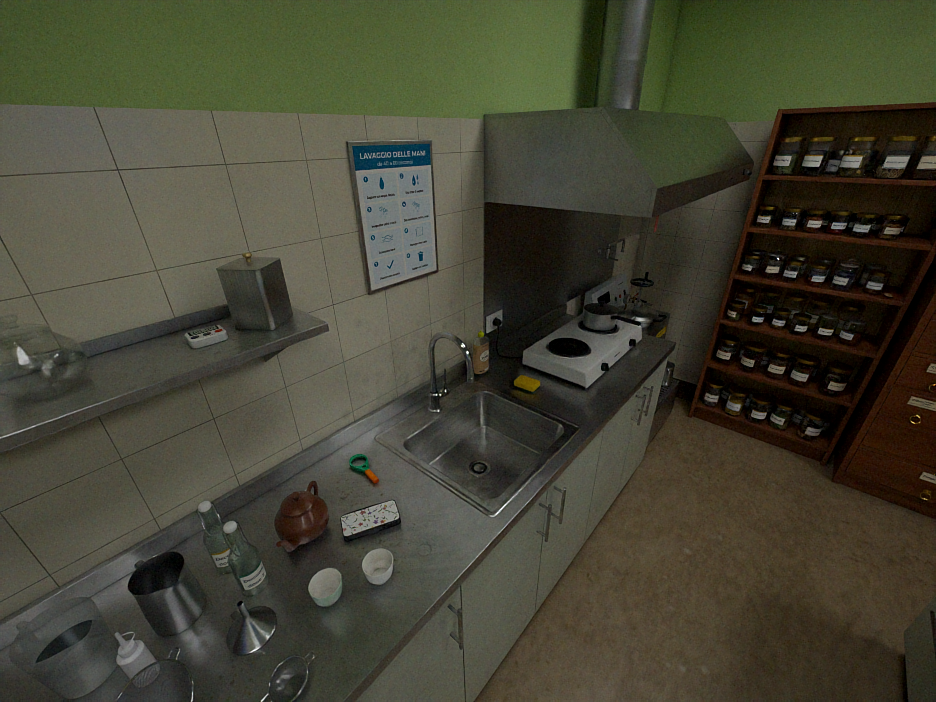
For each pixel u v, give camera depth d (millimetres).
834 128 2198
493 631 1362
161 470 1018
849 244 2326
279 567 1024
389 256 1345
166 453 1015
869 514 2221
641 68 1733
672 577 1923
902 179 1921
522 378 1741
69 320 807
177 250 907
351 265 1255
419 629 921
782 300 2628
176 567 929
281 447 1261
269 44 922
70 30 698
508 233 1809
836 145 2216
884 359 2317
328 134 1082
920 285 2173
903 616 1752
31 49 673
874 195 2191
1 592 853
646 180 1213
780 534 2120
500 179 1539
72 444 869
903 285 2200
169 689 799
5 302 735
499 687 1549
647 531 2148
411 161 1298
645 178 1213
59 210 751
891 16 1951
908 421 2100
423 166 1340
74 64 713
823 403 2687
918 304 2069
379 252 1310
